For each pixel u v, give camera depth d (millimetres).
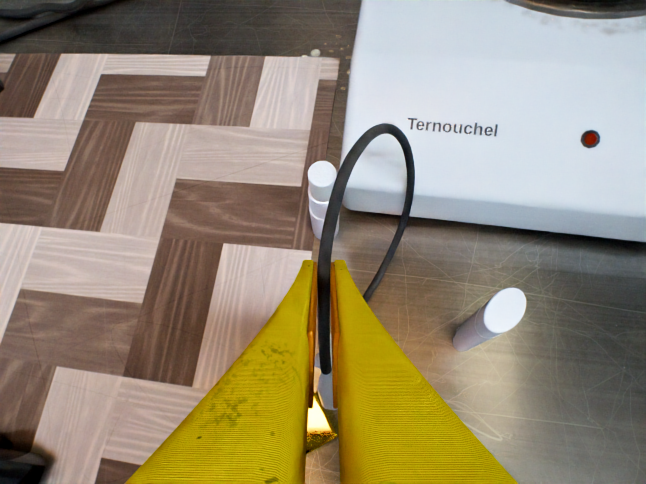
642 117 197
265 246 262
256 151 287
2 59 345
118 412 237
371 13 224
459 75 209
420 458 53
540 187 208
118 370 245
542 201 209
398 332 237
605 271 237
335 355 92
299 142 286
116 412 237
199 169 287
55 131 312
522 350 227
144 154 296
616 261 238
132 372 244
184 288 258
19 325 261
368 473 52
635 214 203
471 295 240
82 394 242
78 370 247
